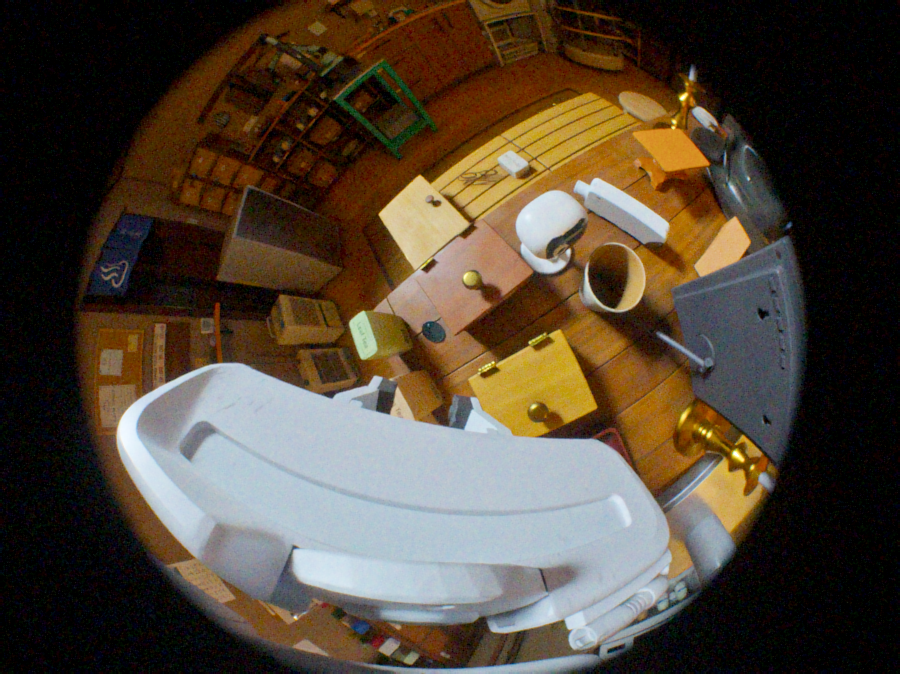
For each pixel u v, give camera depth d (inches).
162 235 24.24
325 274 56.84
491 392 8.82
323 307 53.94
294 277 51.54
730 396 2.55
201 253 48.87
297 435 1.99
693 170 4.47
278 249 38.88
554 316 9.76
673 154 3.95
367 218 55.22
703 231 5.15
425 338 12.91
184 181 22.06
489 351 11.20
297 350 56.31
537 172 20.18
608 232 8.34
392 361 13.96
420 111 37.79
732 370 2.51
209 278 60.61
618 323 8.28
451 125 43.97
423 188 22.34
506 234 10.82
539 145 19.70
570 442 3.16
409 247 22.87
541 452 2.79
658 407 6.97
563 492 2.00
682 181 5.30
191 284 53.20
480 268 9.13
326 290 62.09
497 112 37.93
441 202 21.24
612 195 6.68
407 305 13.52
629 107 11.82
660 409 6.89
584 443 3.15
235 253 32.04
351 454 2.05
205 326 30.23
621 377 8.13
